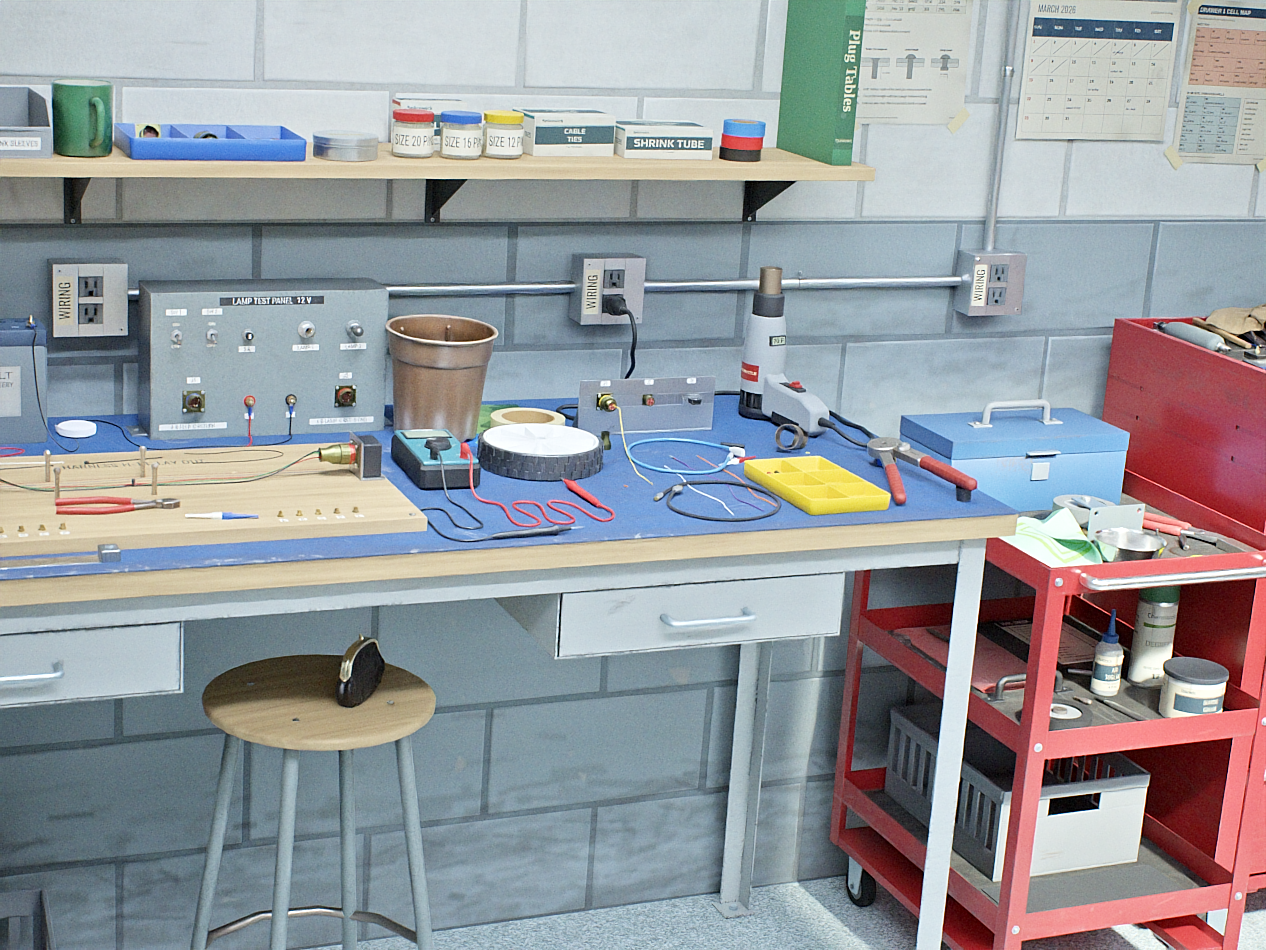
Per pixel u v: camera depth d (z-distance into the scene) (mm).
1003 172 3653
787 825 3853
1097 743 3270
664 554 2783
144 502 2686
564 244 3381
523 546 2702
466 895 3637
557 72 3298
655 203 3421
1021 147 3653
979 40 3568
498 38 3248
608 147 3228
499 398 3410
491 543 2694
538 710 3592
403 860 3572
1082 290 3783
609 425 3233
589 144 3214
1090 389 3846
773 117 3460
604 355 3460
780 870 3874
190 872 3428
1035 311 3757
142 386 3083
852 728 3771
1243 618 3500
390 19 3176
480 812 3605
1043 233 3719
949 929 3483
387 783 3521
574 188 3362
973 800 3539
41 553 2542
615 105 3351
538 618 2861
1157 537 3327
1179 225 3824
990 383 3760
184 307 3013
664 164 3188
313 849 3501
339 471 2894
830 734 3836
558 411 3329
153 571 2524
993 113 3614
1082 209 3735
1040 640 3175
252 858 3463
